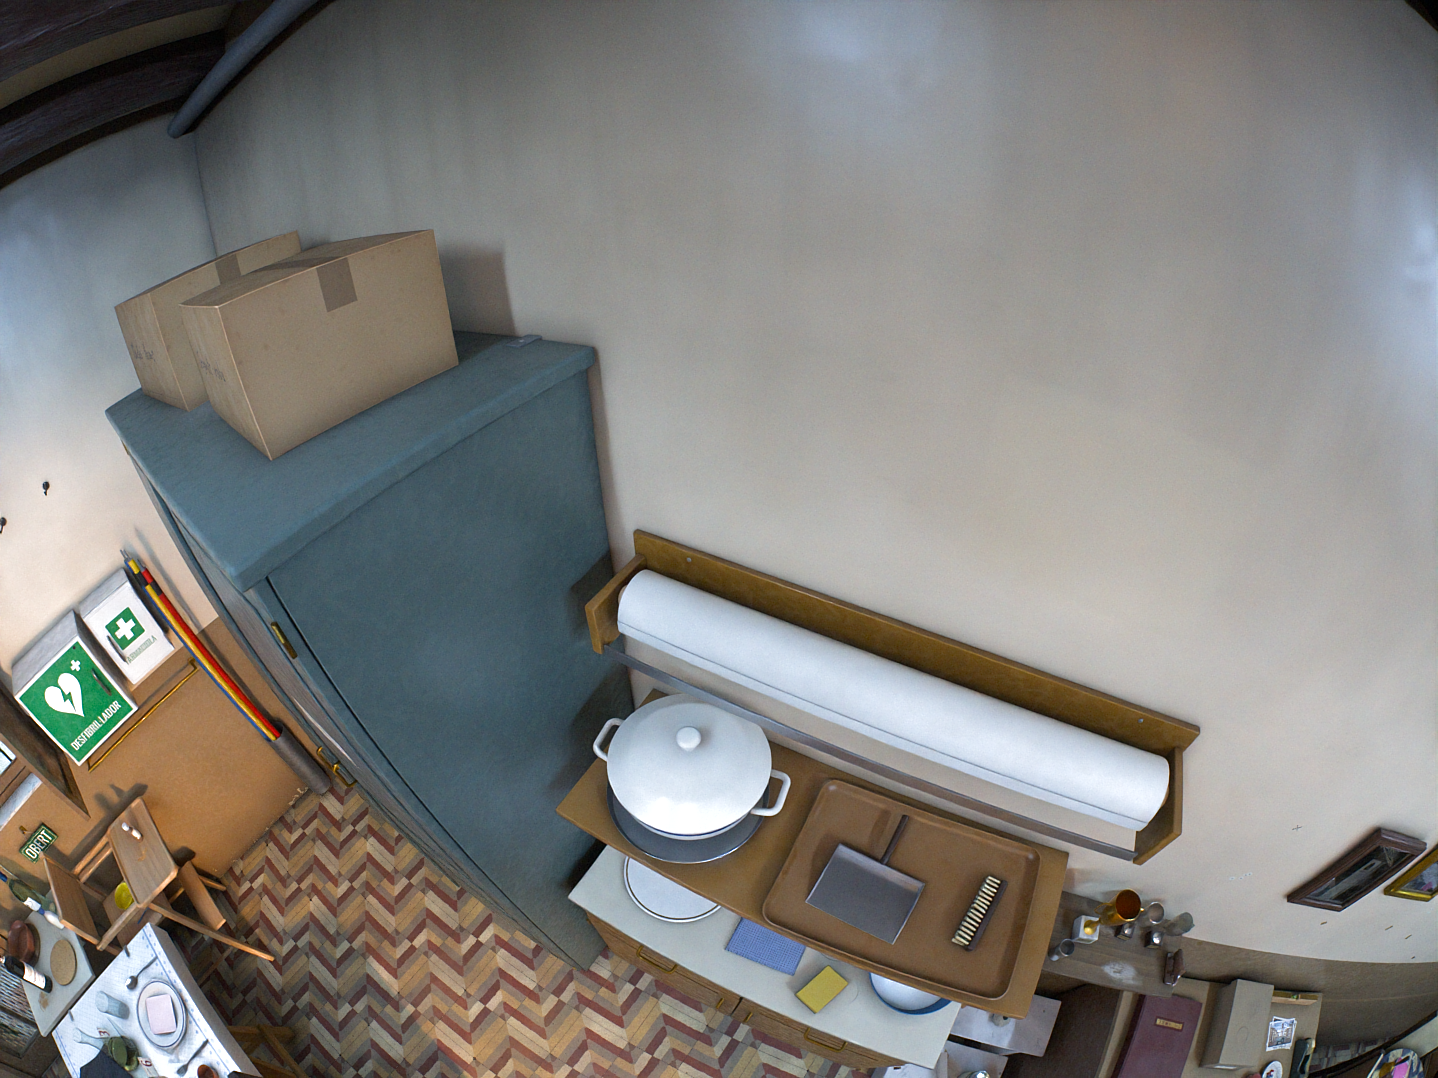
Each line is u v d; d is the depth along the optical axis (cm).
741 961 108.3
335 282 55.3
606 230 65.4
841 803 97.6
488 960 173.0
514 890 107.8
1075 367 45.7
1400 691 28.9
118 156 84.2
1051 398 49.0
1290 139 18.4
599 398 82.9
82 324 98.2
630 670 123.2
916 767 91.7
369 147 75.4
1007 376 50.6
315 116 76.6
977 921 75.6
